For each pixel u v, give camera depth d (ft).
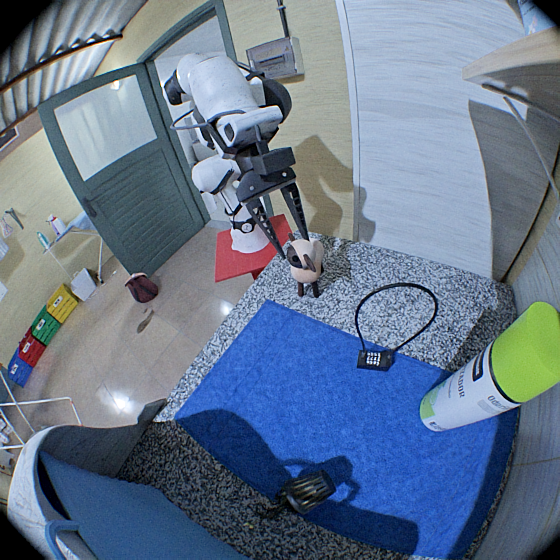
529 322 0.273
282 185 1.030
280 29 2.174
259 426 0.886
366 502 0.568
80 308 6.373
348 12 0.549
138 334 5.037
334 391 0.956
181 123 9.461
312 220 5.549
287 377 1.044
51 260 5.704
